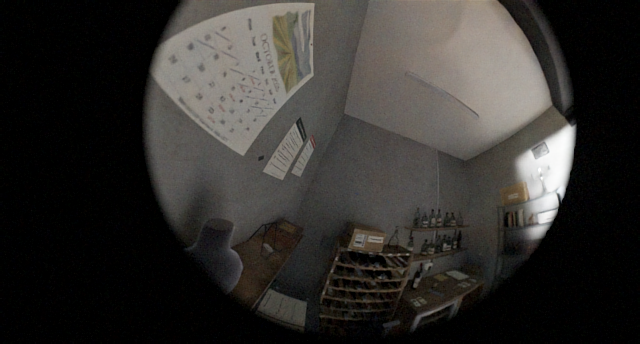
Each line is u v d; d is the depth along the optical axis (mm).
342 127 1659
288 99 361
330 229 873
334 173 1258
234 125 168
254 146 252
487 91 764
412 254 604
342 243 680
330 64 589
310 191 1068
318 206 994
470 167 1639
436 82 983
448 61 777
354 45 846
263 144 293
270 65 218
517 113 665
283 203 529
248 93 185
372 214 1057
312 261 601
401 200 1208
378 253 606
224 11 53
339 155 1405
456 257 659
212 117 109
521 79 428
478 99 883
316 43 367
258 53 166
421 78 979
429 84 968
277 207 456
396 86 1192
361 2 507
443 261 655
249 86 181
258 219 284
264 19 131
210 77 85
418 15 592
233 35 92
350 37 672
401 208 1144
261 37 151
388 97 1342
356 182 1252
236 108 163
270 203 381
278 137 371
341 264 508
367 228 826
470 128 1216
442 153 1810
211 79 88
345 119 1756
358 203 1109
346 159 1396
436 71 899
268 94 253
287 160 484
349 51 800
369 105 1537
